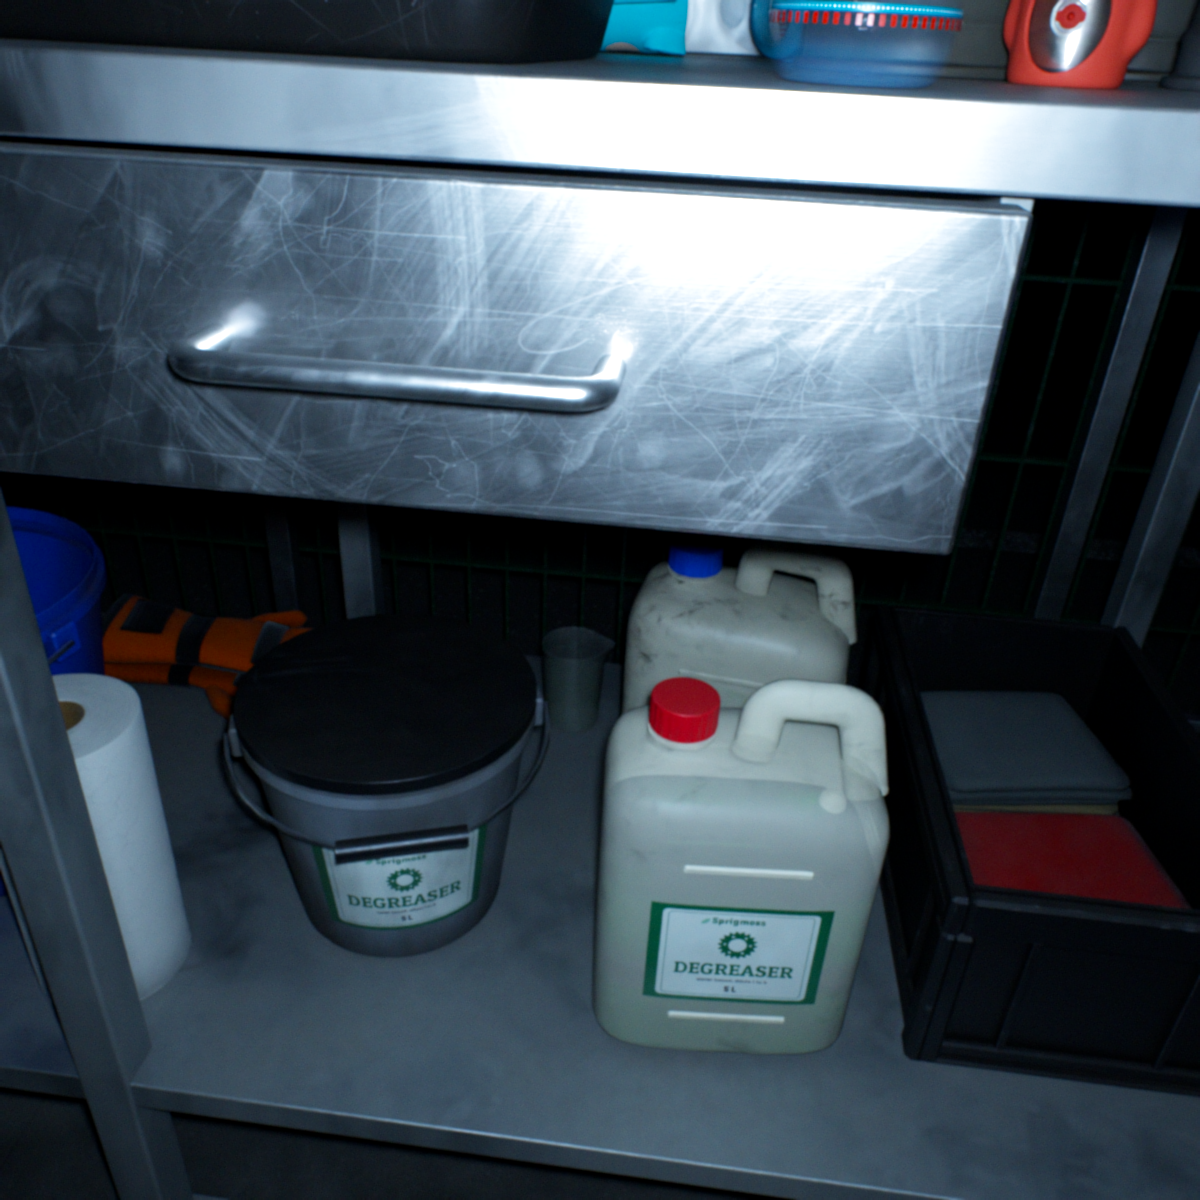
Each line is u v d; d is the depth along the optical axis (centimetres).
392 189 37.0
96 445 43.7
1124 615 105.4
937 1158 68.0
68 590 92.1
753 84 35.2
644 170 36.1
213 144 37.4
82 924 62.3
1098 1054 72.7
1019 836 81.1
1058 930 65.7
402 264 38.3
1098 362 109.2
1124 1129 70.4
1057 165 34.4
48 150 38.1
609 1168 68.3
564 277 37.8
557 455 41.4
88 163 37.8
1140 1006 69.9
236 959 79.8
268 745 70.5
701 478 41.1
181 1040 73.3
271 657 80.2
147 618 107.3
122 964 67.5
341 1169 88.2
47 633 75.5
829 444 39.8
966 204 35.8
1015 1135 69.6
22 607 53.7
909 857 83.0
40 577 93.0
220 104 36.6
